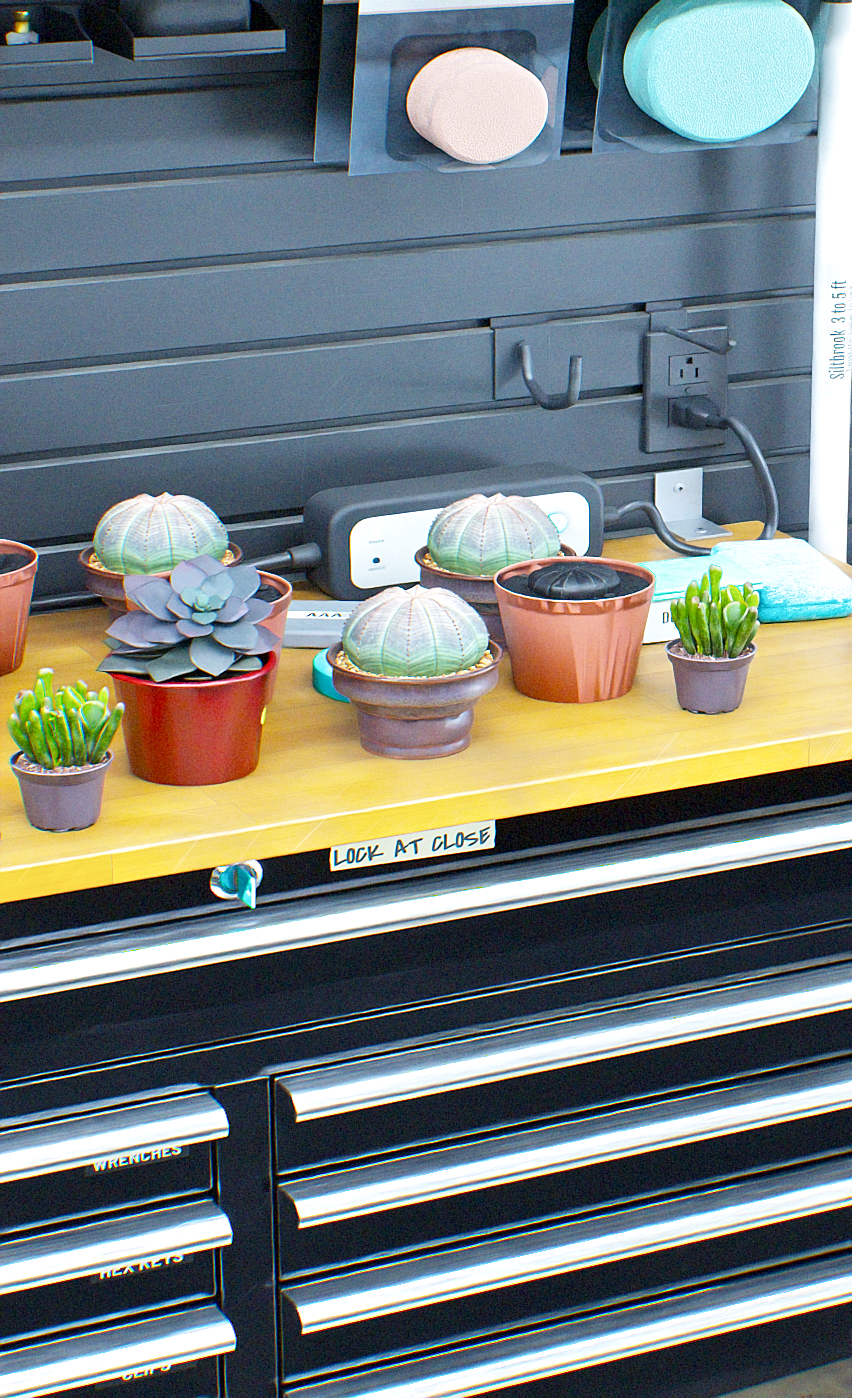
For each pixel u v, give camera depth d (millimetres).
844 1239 2584
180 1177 2300
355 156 2545
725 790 2409
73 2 2497
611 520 2744
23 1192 2248
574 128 2690
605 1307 2510
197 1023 2270
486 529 2503
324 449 2693
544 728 2385
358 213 2645
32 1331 2283
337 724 2385
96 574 2501
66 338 2567
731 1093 2485
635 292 2779
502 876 2326
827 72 2706
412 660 2287
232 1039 2293
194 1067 2279
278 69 2580
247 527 2684
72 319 2565
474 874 2329
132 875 2171
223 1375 2367
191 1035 2271
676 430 2828
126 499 2629
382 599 2316
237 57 2562
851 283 2766
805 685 2481
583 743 2359
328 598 2652
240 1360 2367
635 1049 2402
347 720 2393
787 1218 2512
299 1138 2334
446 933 2338
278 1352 2386
